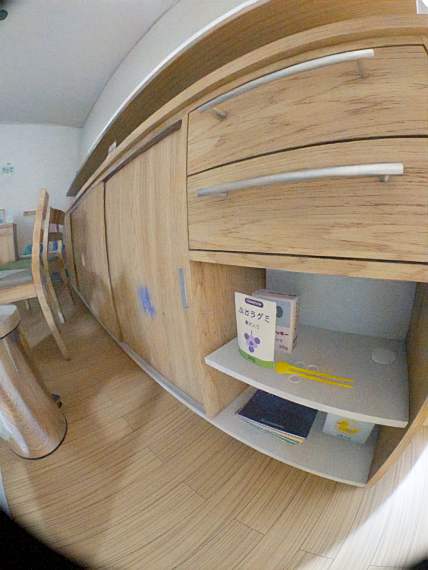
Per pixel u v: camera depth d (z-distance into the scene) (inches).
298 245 9.56
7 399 6.89
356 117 6.96
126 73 45.06
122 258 24.75
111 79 55.27
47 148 73.83
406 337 14.72
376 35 4.91
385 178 6.27
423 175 5.84
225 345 17.83
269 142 9.63
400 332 15.27
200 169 12.72
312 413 15.63
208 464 13.20
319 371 13.29
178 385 20.98
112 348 32.94
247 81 9.72
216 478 11.60
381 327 16.41
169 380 22.22
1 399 6.31
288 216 9.66
